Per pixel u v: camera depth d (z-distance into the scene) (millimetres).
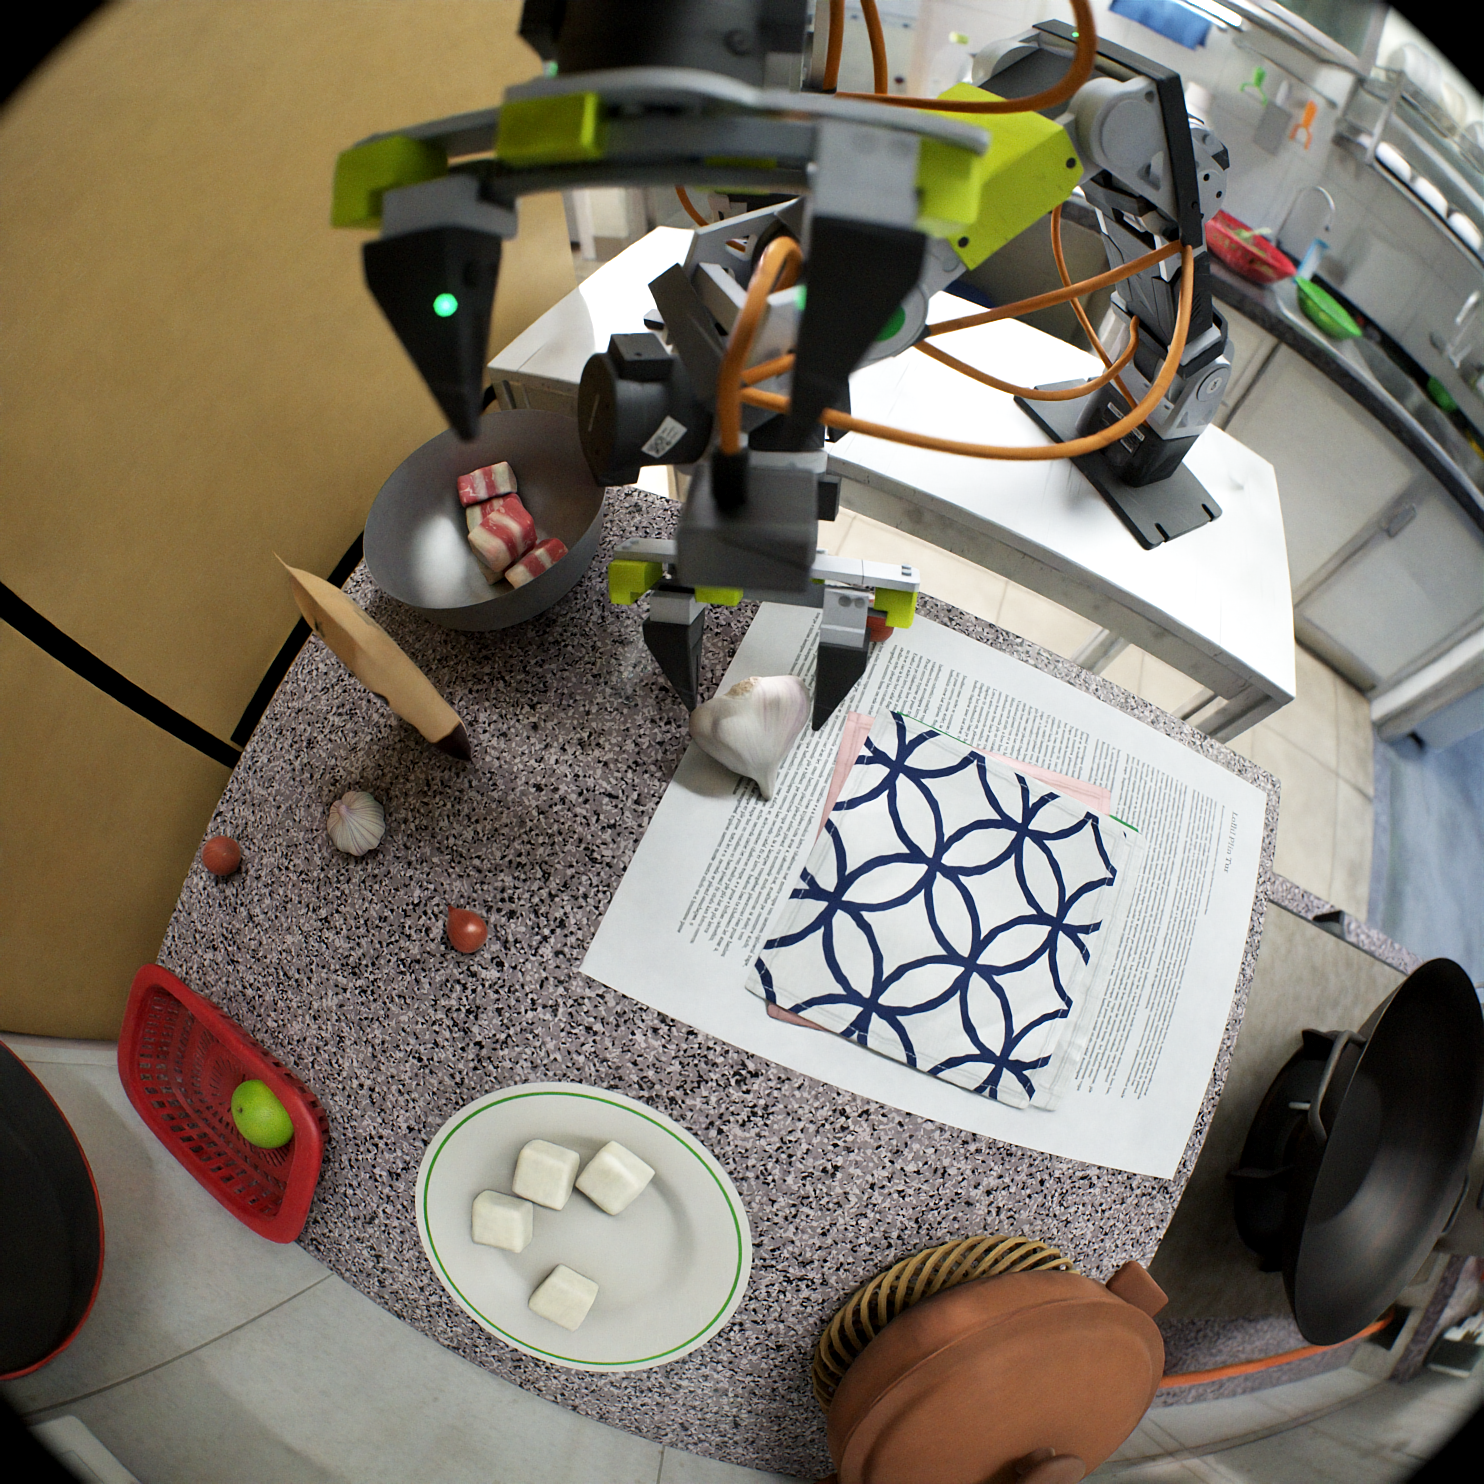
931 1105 324
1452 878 1175
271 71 126
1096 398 409
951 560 1459
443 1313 264
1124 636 448
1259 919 358
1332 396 781
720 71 83
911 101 163
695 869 370
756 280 159
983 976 346
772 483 201
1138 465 409
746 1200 305
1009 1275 230
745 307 158
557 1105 305
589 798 383
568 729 398
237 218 195
